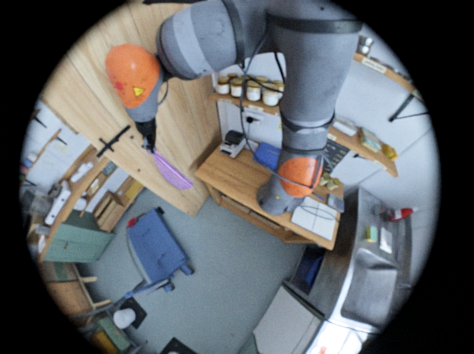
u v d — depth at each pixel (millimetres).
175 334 853
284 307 746
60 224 674
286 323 588
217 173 869
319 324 366
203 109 784
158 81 230
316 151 267
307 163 297
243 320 940
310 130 234
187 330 887
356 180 674
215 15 94
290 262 1201
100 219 1252
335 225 635
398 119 274
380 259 443
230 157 931
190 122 748
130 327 832
